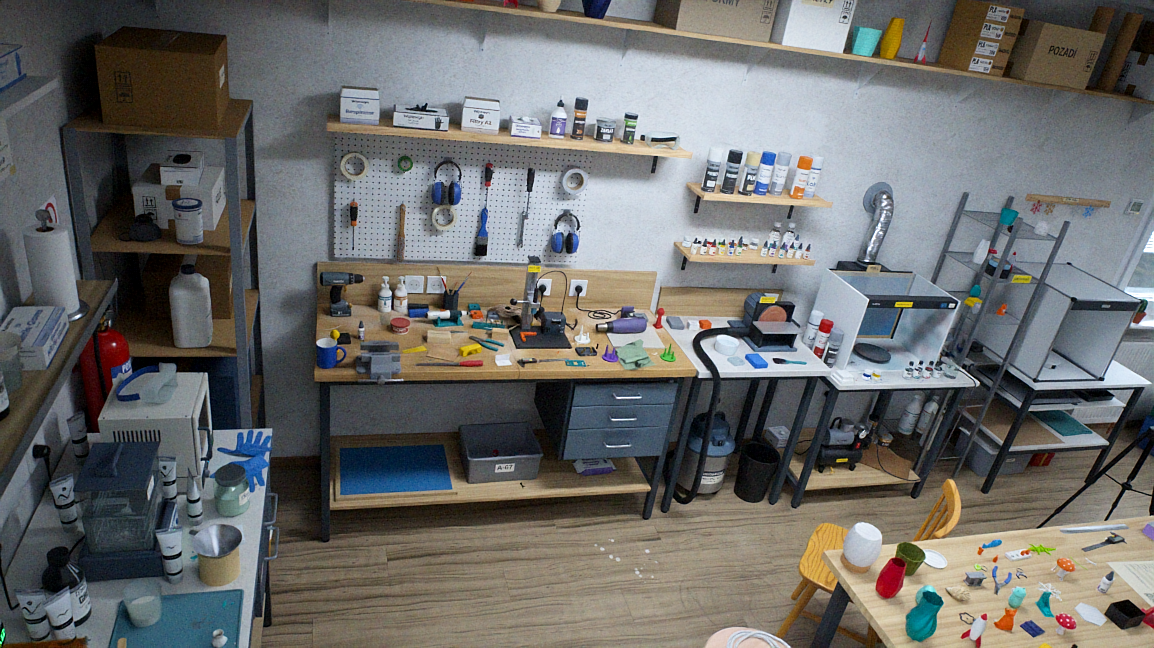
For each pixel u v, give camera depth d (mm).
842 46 3224
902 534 4009
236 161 2485
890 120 3766
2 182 1915
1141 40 3848
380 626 3017
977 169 4046
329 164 3170
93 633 1795
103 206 2786
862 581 2320
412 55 3054
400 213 3301
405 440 3789
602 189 3542
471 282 3565
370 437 3769
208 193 2706
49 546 2007
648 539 3700
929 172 3974
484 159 3307
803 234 3951
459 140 3055
